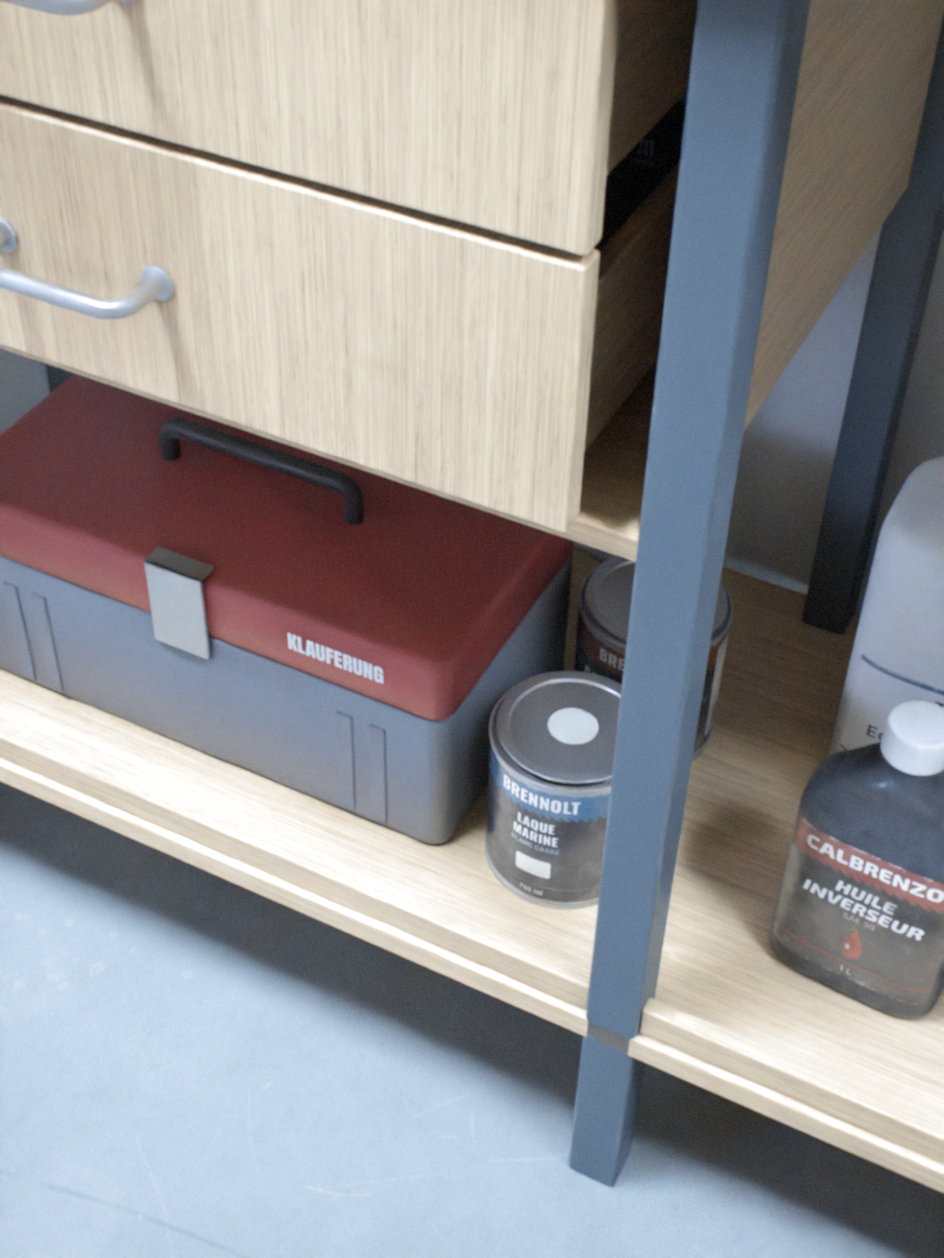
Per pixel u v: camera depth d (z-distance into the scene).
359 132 0.737
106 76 0.783
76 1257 1.145
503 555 1.142
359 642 1.081
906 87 0.992
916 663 1.124
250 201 0.789
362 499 1.153
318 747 1.167
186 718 1.219
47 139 0.824
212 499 1.179
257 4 0.722
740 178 0.677
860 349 1.185
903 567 1.085
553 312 0.747
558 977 1.075
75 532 1.152
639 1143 1.217
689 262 0.711
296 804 1.205
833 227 0.935
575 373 0.762
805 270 0.906
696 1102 1.242
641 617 0.847
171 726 1.234
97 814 1.206
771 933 1.111
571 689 1.126
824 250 0.933
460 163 0.723
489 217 0.733
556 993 1.086
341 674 1.107
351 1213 1.173
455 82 0.700
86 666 1.238
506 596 1.119
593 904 1.143
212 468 1.205
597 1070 1.109
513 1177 1.195
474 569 1.131
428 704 1.085
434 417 0.817
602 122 0.688
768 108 0.655
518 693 1.120
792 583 1.417
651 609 0.840
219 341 0.853
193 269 0.831
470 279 0.757
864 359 1.189
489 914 1.138
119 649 1.206
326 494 1.186
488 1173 1.197
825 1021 1.082
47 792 1.220
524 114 0.694
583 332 0.751
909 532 1.080
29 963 1.319
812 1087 1.022
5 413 1.497
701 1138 1.221
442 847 1.180
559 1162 1.204
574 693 1.123
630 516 0.844
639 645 0.859
